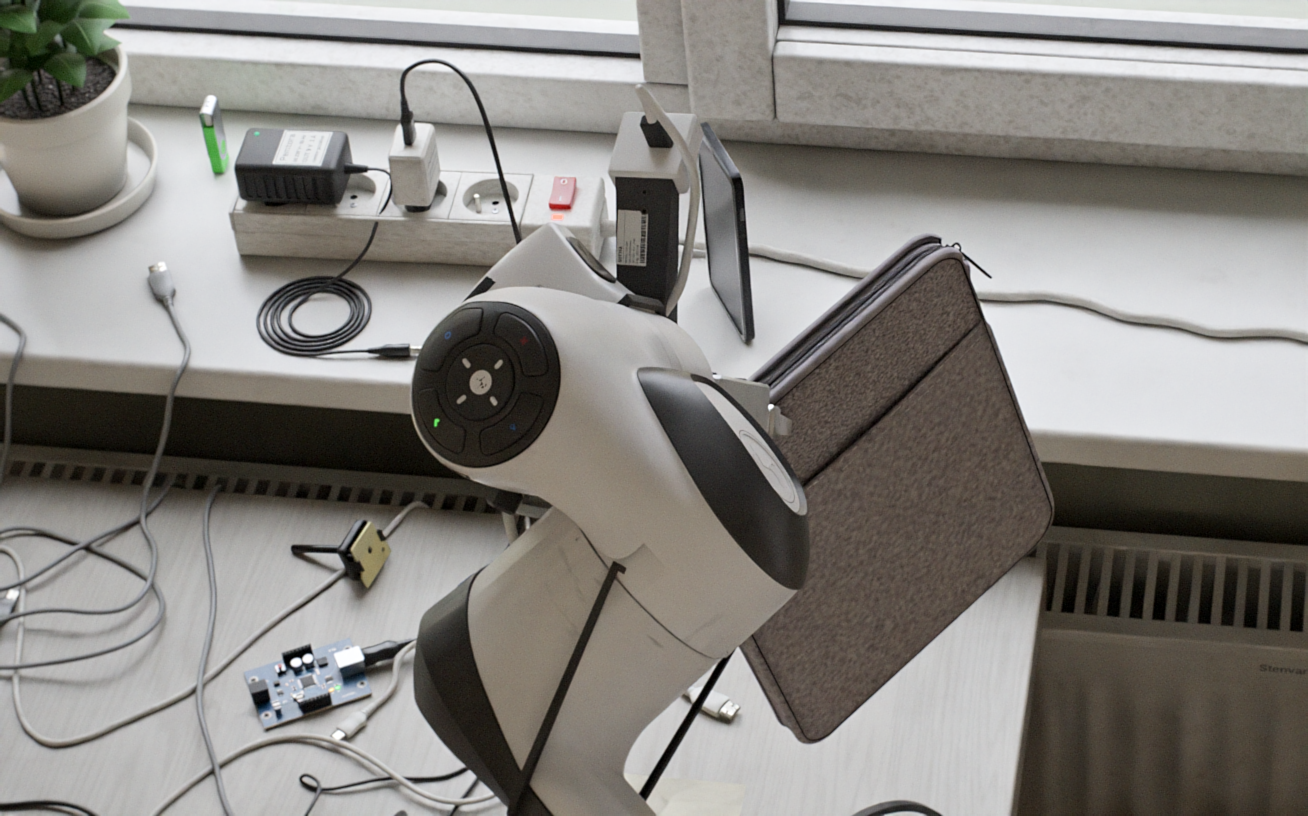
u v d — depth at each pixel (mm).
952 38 2311
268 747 2108
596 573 1347
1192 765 2382
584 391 1332
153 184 2385
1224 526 2401
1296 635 2287
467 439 1333
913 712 2103
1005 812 2039
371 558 2205
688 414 1359
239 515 2265
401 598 2199
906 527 1785
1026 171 2355
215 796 2080
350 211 2296
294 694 2136
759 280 2282
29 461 2482
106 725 2125
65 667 2169
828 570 1758
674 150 1511
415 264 2313
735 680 2130
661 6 2321
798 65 2309
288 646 2172
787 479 1393
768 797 2057
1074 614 2312
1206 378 2187
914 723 2096
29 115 2321
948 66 2290
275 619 2186
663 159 1510
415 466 2495
